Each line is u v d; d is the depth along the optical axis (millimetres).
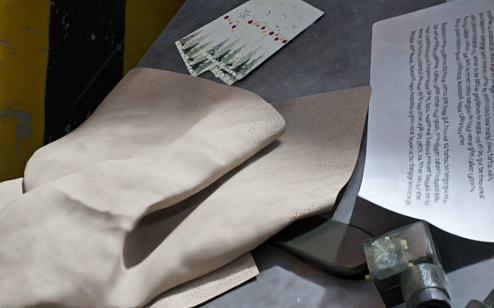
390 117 745
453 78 746
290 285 683
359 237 675
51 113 975
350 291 662
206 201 739
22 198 764
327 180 719
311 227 695
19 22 940
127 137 826
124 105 863
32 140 963
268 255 707
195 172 733
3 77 933
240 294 694
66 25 978
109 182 748
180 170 735
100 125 857
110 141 832
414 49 781
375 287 657
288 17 860
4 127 939
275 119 760
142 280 718
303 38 840
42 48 961
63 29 976
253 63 838
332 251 676
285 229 702
